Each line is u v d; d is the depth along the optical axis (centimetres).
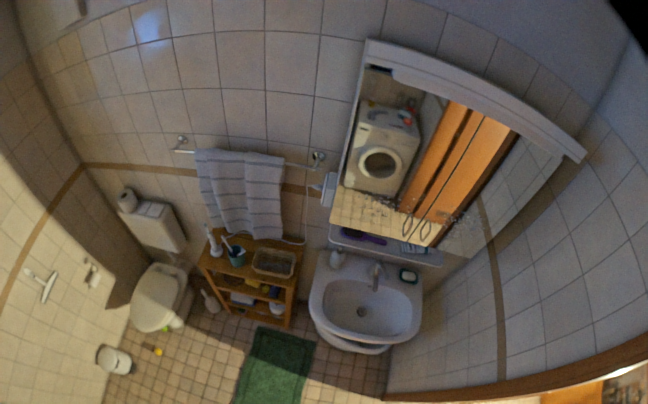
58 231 107.8
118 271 174.1
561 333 45.2
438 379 112.2
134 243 189.2
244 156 84.4
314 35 50.1
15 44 33.9
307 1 41.5
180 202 131.0
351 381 180.5
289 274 116.5
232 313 198.2
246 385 175.3
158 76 66.1
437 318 134.6
